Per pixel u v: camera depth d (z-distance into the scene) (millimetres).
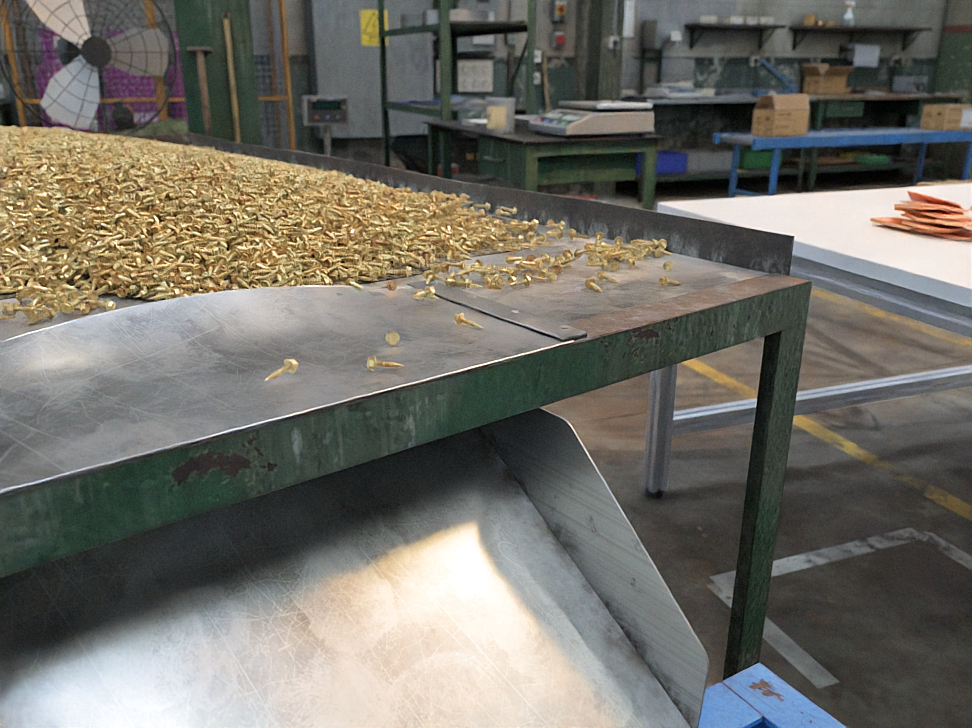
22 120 5239
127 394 612
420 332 754
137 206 1069
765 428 1036
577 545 734
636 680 682
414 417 643
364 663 618
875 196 2089
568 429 710
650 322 792
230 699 570
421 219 1203
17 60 5138
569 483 725
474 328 766
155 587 606
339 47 6136
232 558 640
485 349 709
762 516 1027
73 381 631
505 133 3127
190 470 540
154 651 575
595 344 749
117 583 599
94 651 563
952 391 2948
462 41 6563
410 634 645
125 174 1220
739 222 1742
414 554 695
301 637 616
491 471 783
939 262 1389
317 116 4696
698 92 6985
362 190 1277
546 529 758
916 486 2282
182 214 1076
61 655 554
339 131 6330
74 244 963
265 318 758
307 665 603
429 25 3904
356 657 619
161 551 626
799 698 730
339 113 4736
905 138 5999
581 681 665
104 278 917
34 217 1061
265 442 569
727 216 1811
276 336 732
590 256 1011
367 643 629
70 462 507
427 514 727
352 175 1703
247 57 4508
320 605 637
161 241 980
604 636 701
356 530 693
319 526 684
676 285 930
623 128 2943
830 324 3711
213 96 4510
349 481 724
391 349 709
